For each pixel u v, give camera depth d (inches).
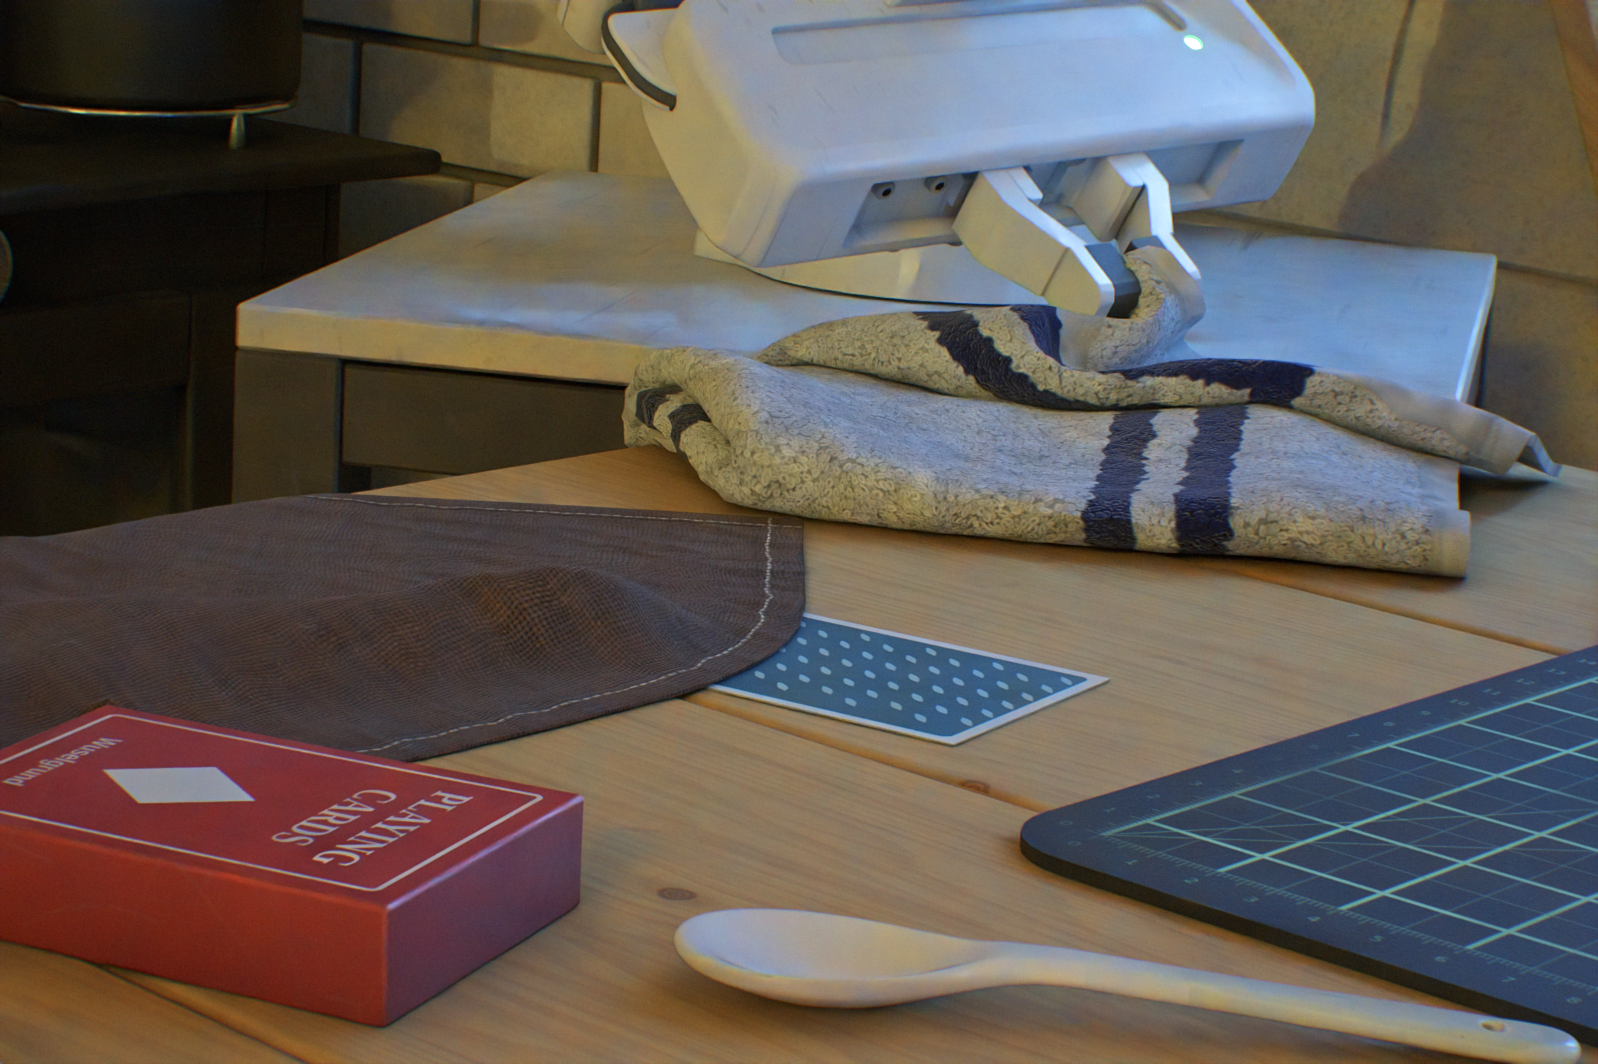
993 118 38.78
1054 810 25.89
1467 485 37.89
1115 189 39.56
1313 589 33.25
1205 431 36.29
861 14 39.29
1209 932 23.88
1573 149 66.98
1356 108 70.16
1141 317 38.13
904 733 27.95
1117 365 38.24
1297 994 21.90
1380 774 27.16
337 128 88.91
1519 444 36.55
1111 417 36.97
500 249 56.08
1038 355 37.35
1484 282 58.52
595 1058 21.16
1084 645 30.84
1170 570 33.59
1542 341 68.00
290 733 26.90
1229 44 41.48
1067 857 24.88
